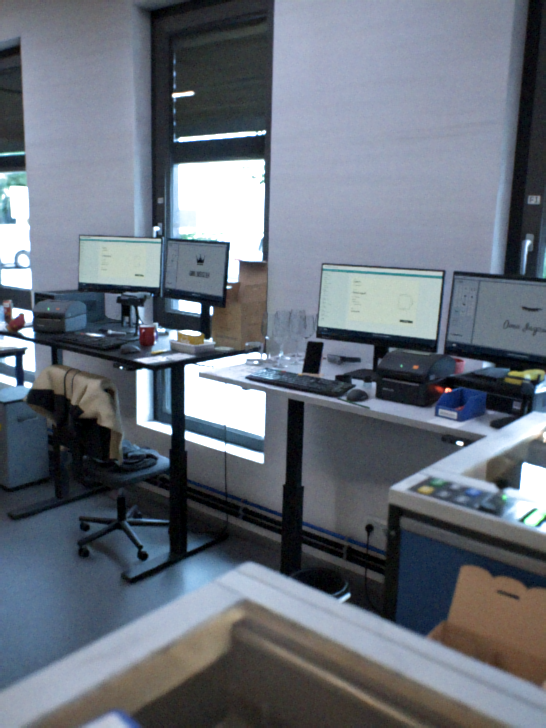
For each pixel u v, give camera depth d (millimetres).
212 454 4011
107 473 3566
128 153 4131
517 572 1179
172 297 3705
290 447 3073
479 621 1178
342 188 3199
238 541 3887
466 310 2598
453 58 2779
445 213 2890
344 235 3226
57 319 3753
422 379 2405
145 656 790
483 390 2419
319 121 3230
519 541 1167
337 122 3168
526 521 1180
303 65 3246
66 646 2889
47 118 4611
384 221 3080
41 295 4110
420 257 2991
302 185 3342
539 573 1148
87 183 4426
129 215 4202
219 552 3751
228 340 3468
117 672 760
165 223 4181
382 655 801
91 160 4368
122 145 4157
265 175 3630
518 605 1146
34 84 4654
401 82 2938
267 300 3584
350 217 3192
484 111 2728
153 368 3019
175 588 3370
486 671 777
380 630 850
